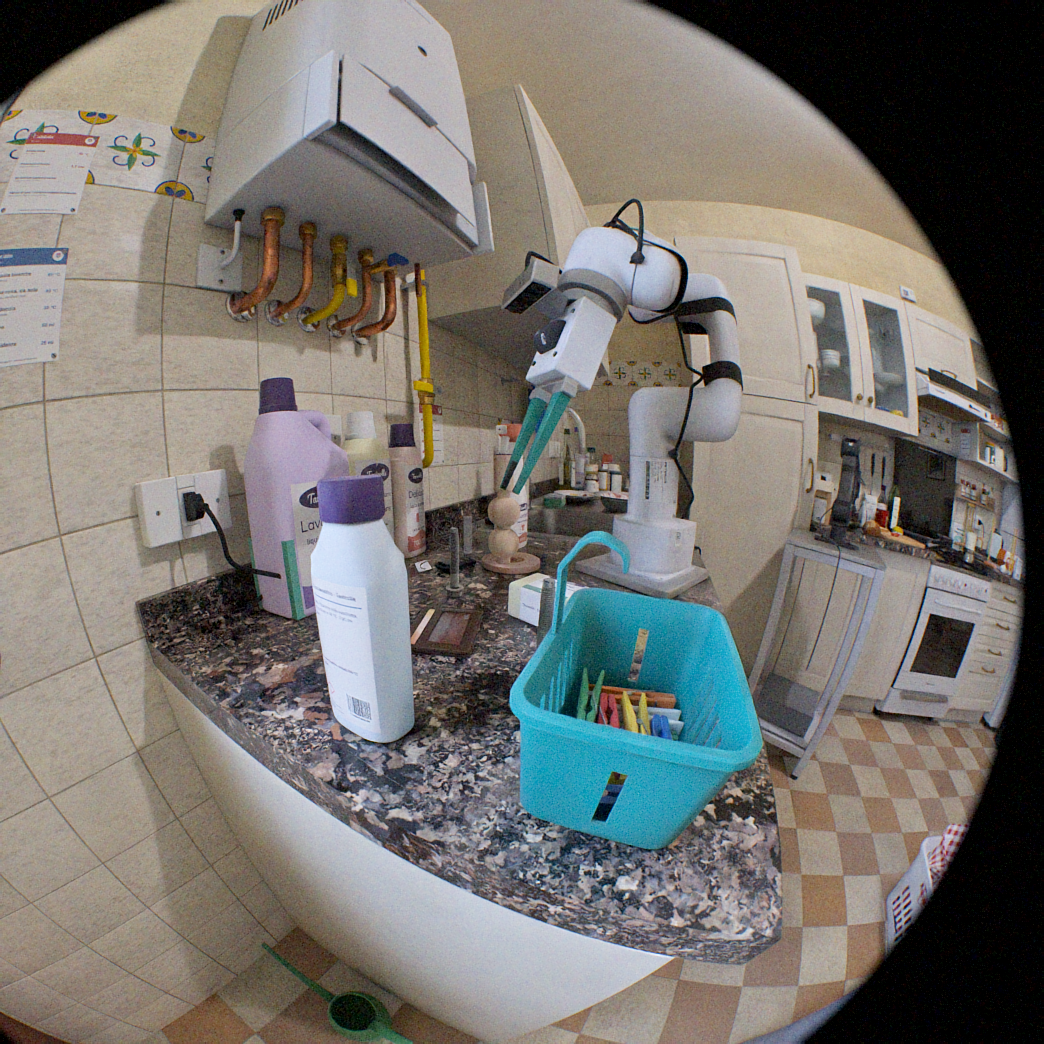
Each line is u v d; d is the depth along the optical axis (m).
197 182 0.291
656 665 0.249
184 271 0.338
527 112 0.422
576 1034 0.338
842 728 0.892
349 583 0.211
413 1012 0.457
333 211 0.366
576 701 0.267
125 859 0.354
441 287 0.730
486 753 0.230
